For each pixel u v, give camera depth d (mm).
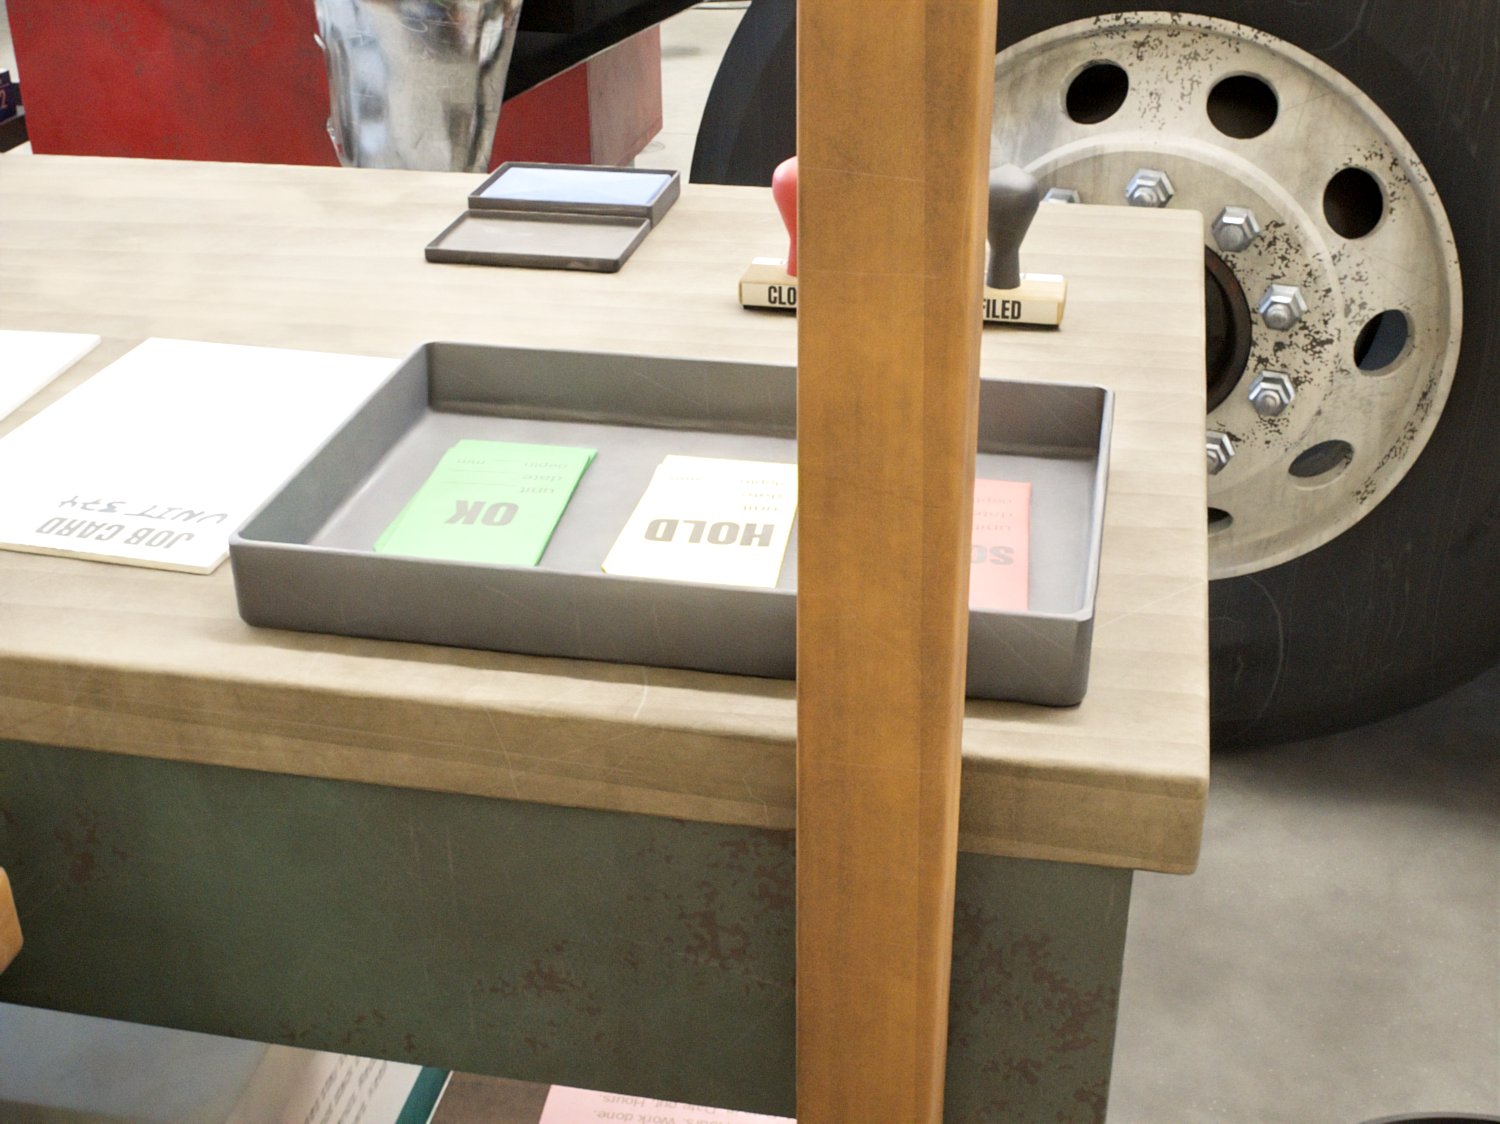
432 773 648
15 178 1187
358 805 672
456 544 712
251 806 682
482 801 659
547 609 643
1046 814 604
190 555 717
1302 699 2025
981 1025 660
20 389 866
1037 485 763
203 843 695
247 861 695
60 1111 989
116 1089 1000
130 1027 1044
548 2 2805
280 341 927
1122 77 1979
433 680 642
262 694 647
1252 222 1784
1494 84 1680
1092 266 1012
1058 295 923
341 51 2166
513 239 1053
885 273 479
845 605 525
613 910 670
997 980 649
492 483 759
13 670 665
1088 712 620
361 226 1088
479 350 824
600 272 1011
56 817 705
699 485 756
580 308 962
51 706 669
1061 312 922
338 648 662
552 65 2959
